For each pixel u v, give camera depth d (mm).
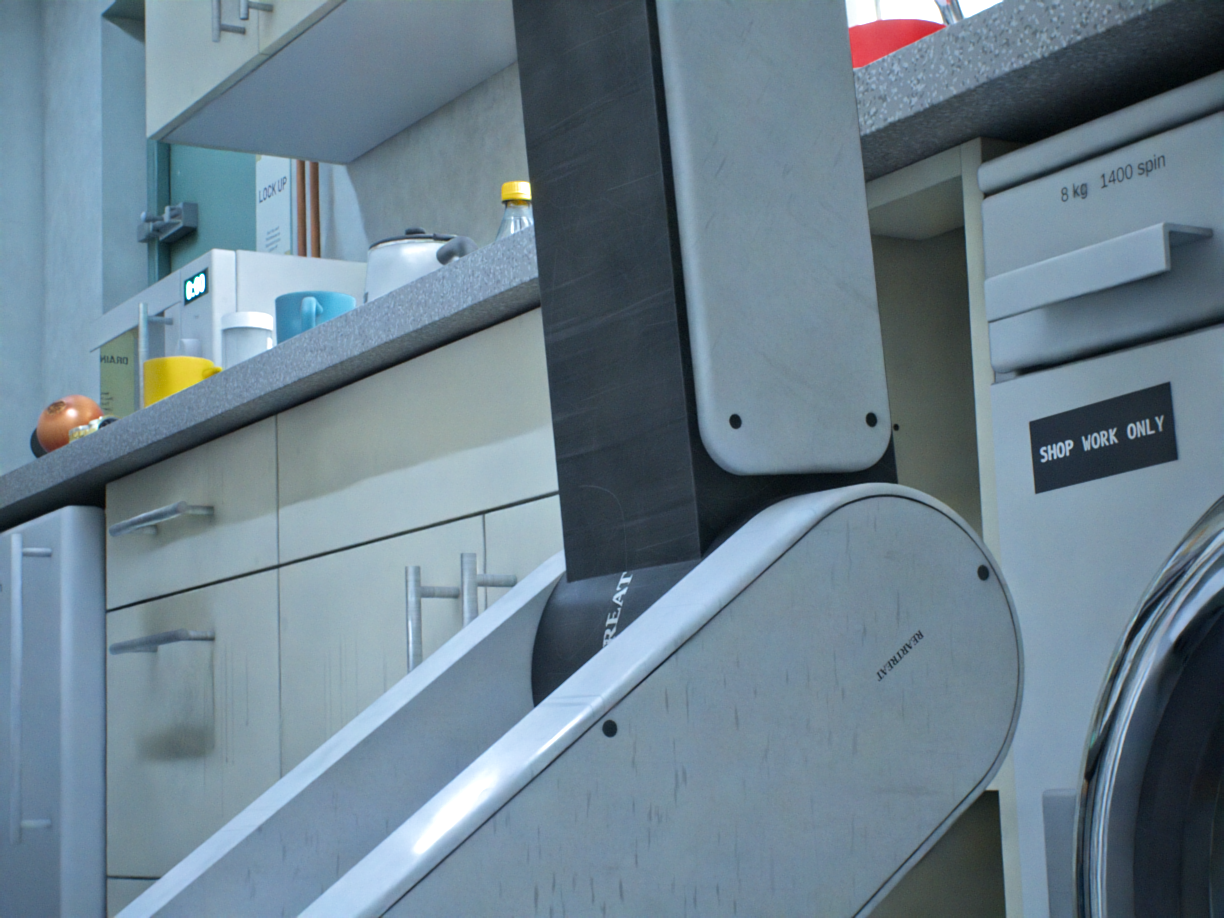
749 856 777
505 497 1680
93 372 3086
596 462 900
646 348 869
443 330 1740
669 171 860
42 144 4690
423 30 2789
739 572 795
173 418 2180
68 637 2453
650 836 755
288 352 1944
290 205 3852
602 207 892
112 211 4351
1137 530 1130
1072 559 1169
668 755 764
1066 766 1166
